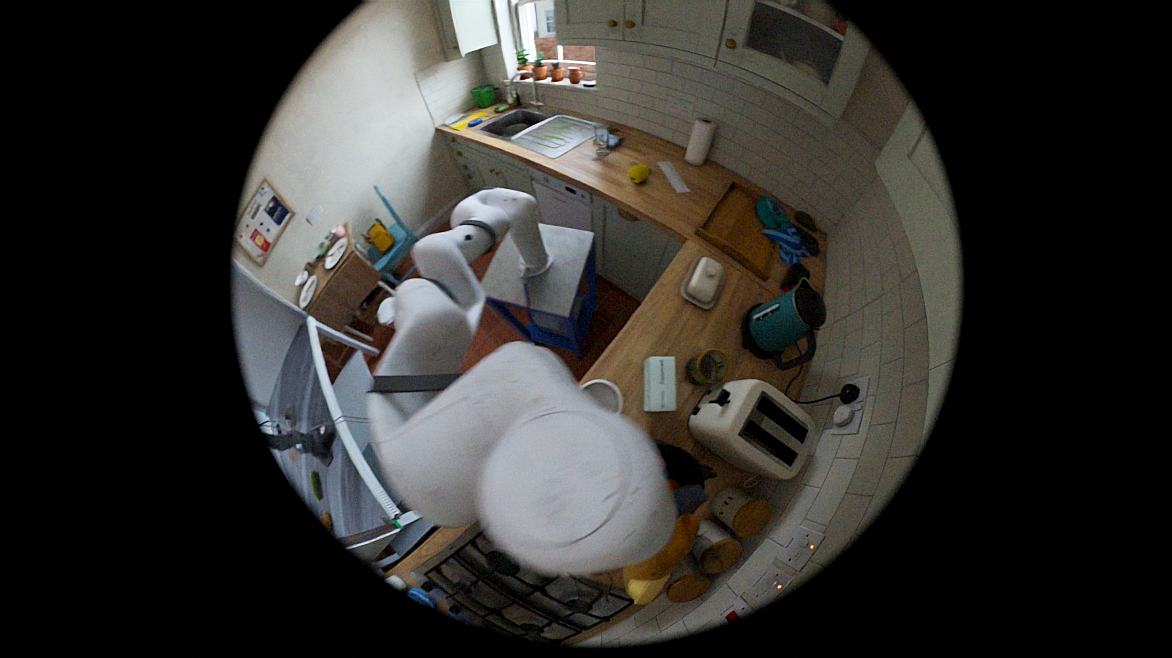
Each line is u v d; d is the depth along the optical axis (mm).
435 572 211
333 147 766
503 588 224
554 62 1182
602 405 512
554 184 1120
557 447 70
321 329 843
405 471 66
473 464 82
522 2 795
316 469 325
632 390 548
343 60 403
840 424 279
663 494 57
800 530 163
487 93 1389
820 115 366
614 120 1215
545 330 1303
